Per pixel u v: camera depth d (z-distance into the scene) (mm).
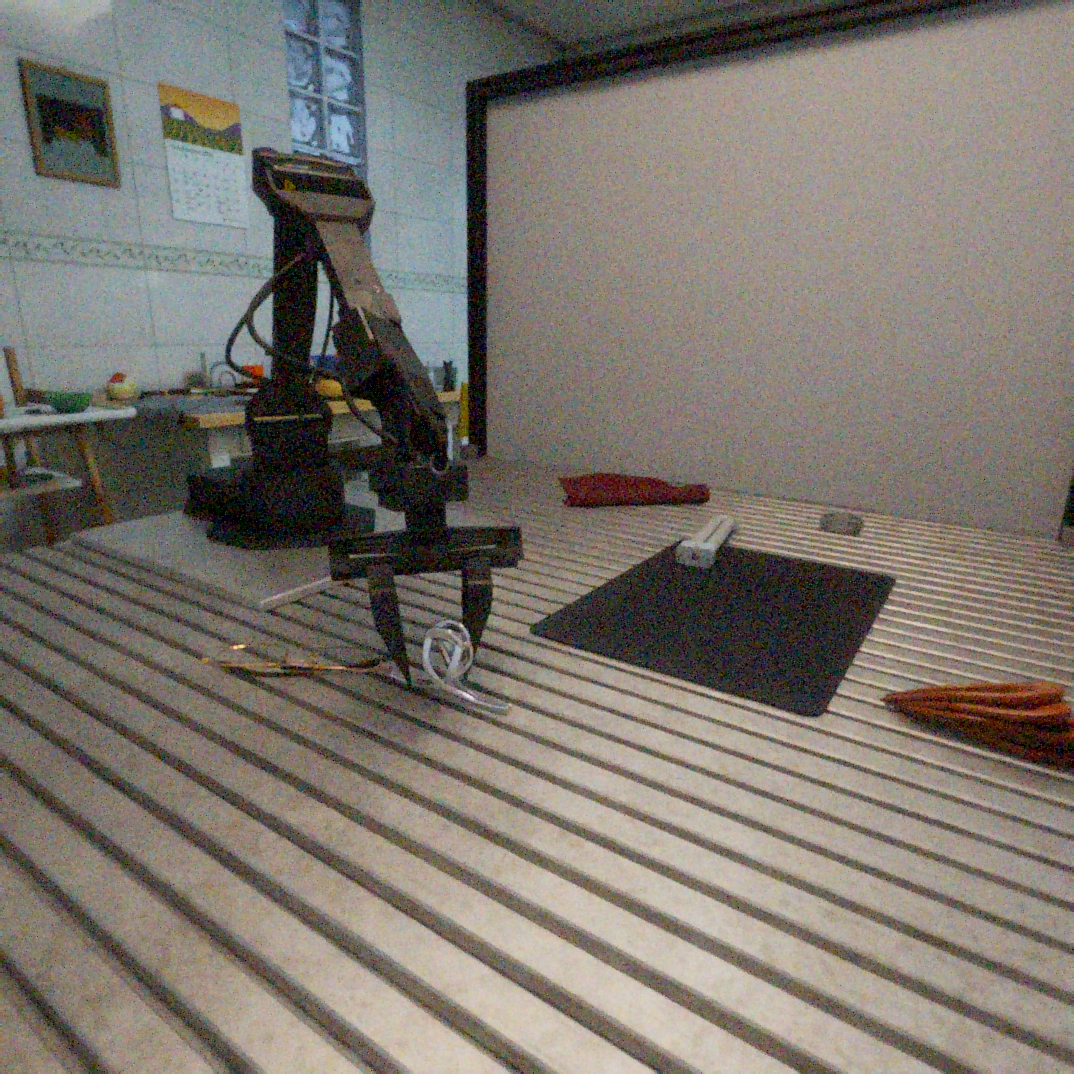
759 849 386
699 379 1243
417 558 546
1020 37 906
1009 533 1015
